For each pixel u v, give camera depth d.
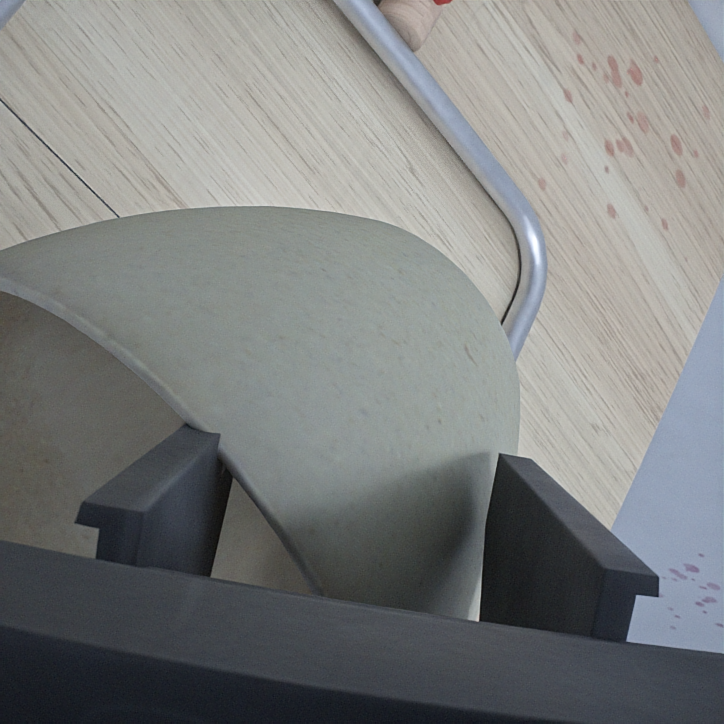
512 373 0.194
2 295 0.188
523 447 0.547
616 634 0.094
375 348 0.159
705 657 0.077
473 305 0.189
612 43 0.615
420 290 0.177
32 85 0.390
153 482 0.098
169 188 0.426
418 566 0.151
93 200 0.405
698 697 0.067
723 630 1.263
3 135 0.382
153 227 0.164
